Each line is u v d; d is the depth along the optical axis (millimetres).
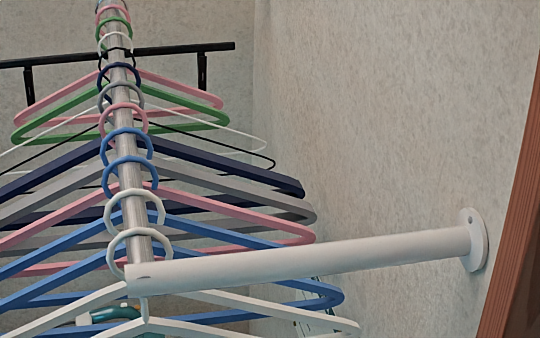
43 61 1027
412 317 673
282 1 1048
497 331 432
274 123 1172
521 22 445
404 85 645
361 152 776
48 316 606
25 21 1158
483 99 507
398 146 673
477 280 539
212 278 488
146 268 482
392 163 692
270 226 802
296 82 1014
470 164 536
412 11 611
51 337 678
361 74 753
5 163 1276
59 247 692
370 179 756
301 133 1013
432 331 629
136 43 1225
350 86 791
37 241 813
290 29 1019
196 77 1282
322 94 897
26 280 1411
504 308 422
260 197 836
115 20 918
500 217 498
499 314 428
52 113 959
